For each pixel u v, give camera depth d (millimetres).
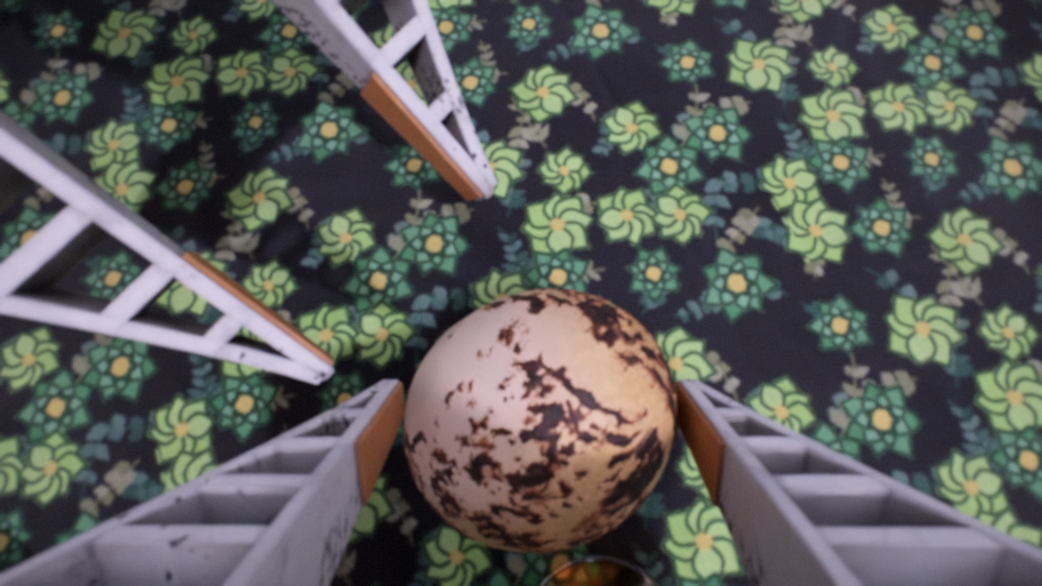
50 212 241
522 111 251
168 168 246
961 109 248
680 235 234
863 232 233
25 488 210
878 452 209
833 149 243
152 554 69
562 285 229
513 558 202
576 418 98
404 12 102
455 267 231
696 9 264
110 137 250
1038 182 238
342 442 95
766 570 78
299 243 235
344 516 91
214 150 248
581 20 263
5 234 238
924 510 75
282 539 69
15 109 255
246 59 260
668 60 257
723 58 256
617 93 252
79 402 219
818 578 64
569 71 256
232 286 90
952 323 222
